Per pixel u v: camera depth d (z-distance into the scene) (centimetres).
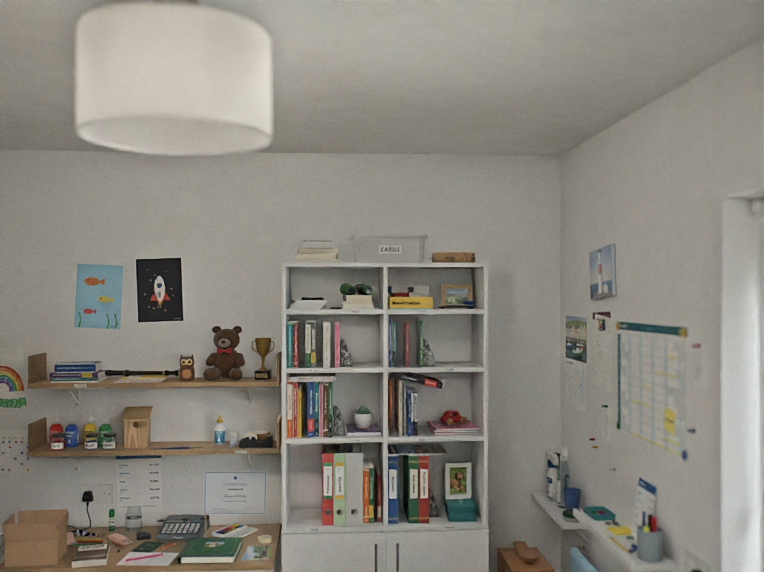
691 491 235.1
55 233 355.6
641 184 272.9
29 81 237.6
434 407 363.7
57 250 355.7
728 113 213.0
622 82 239.1
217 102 154.7
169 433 359.0
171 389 359.0
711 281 222.6
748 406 217.1
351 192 363.7
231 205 360.4
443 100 261.8
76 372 340.6
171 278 358.8
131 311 357.8
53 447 337.4
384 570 331.2
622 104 267.6
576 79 235.7
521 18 182.6
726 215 216.6
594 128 307.5
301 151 358.4
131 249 357.7
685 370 239.0
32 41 199.3
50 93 252.2
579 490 333.6
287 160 361.9
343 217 363.5
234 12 178.5
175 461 359.1
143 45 150.5
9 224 354.4
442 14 179.9
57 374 339.5
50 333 355.6
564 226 363.3
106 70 152.6
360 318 361.5
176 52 151.2
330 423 334.1
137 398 358.0
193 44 152.2
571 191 352.7
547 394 369.5
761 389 208.1
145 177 358.0
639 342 274.7
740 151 206.7
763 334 208.2
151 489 358.4
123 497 357.7
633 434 280.2
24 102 264.3
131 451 338.3
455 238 366.7
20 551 304.7
